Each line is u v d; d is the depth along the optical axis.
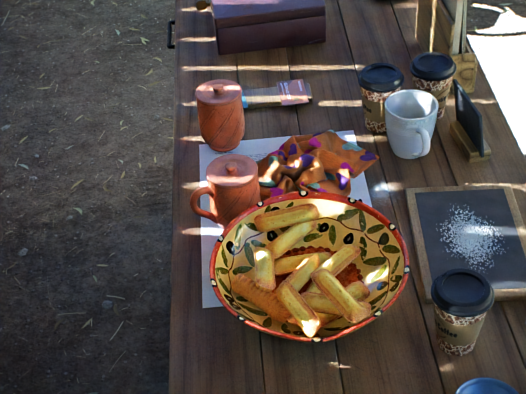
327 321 1.259
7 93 3.523
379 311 1.212
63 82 3.555
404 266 1.278
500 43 3.542
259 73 1.825
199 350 1.280
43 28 3.903
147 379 2.396
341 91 1.754
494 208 1.446
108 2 4.043
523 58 3.449
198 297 1.359
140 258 2.754
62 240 2.843
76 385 2.397
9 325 2.582
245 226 1.384
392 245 1.330
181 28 1.988
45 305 2.632
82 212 2.941
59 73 3.609
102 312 2.594
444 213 1.445
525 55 3.464
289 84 1.762
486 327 1.275
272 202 1.404
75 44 3.780
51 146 3.233
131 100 3.424
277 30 1.862
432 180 1.529
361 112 1.695
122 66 3.618
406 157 1.572
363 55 1.848
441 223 1.428
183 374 1.249
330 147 1.600
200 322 1.320
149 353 2.463
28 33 3.877
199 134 1.679
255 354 1.267
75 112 3.386
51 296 2.658
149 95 3.442
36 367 2.455
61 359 2.470
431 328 1.281
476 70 1.685
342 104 1.720
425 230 1.418
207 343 1.289
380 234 1.356
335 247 1.390
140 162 3.122
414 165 1.563
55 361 2.466
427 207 1.459
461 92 1.533
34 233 2.879
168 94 3.438
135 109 3.375
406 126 1.509
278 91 1.749
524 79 3.340
